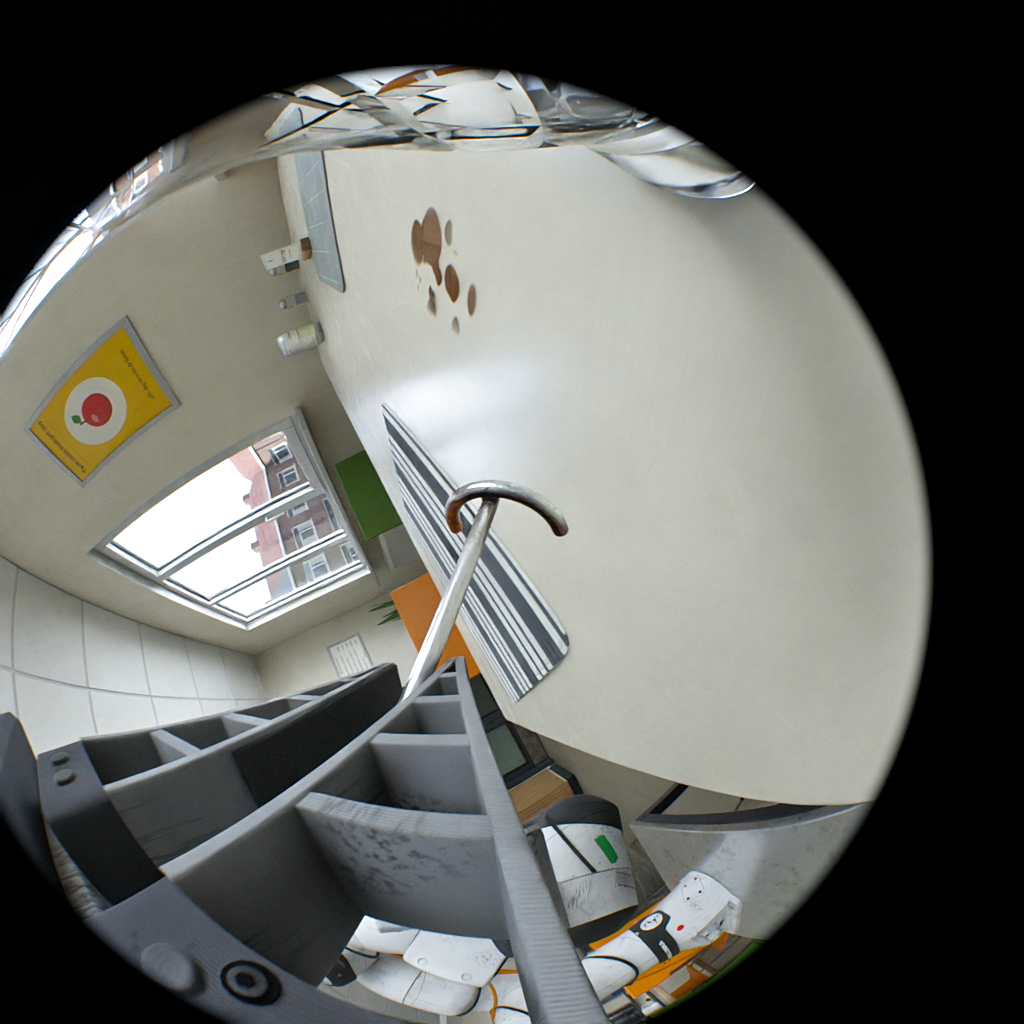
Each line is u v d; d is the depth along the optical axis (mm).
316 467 1615
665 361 58
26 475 383
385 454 524
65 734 565
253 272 548
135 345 479
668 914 139
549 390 111
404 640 3587
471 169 50
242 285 568
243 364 835
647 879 949
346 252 212
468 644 567
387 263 162
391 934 165
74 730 647
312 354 958
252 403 1003
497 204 61
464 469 237
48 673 611
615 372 77
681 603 91
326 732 54
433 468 301
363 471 1330
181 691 1836
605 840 184
